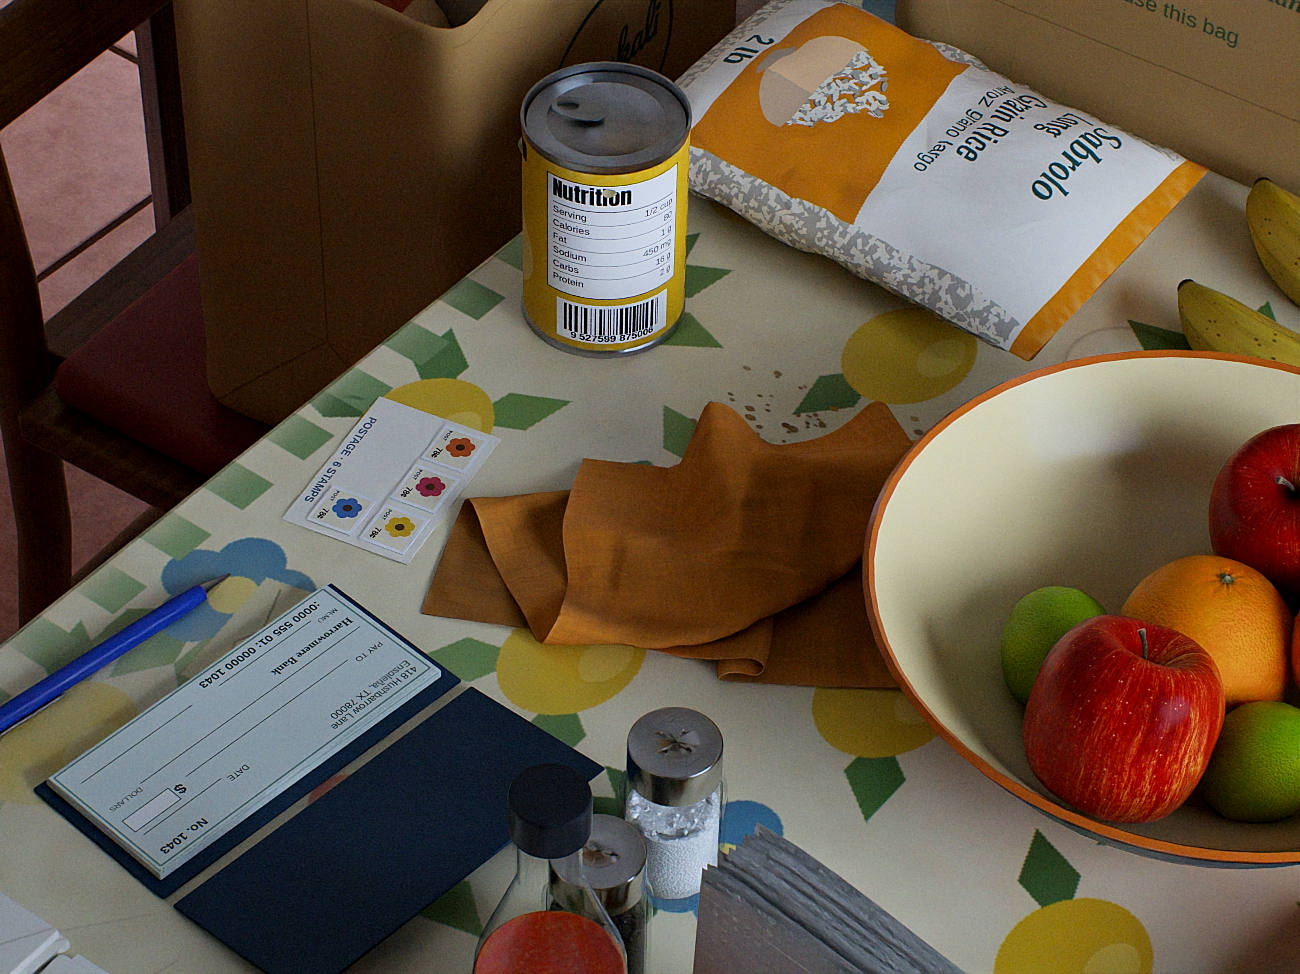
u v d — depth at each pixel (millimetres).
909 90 1612
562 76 1516
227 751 1359
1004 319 1526
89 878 1320
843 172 1574
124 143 2842
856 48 1631
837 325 1563
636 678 1402
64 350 2008
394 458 1492
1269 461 1365
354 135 1728
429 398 1522
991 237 1546
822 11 1657
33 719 1379
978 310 1529
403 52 1669
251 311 1863
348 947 1283
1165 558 1426
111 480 1954
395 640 1405
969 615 1382
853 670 1407
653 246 1506
